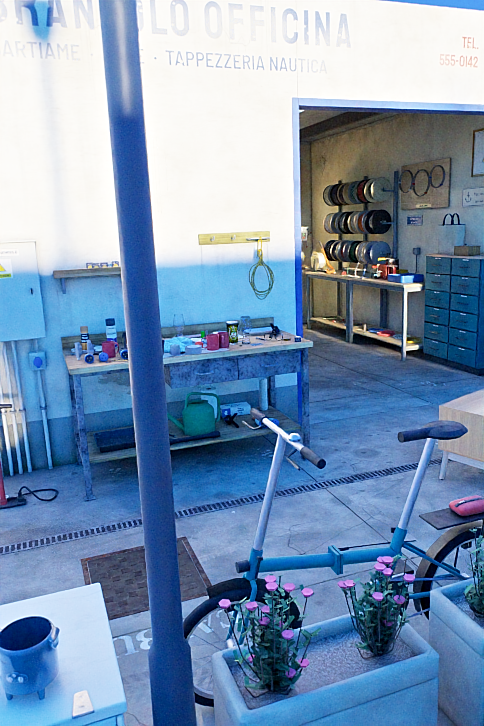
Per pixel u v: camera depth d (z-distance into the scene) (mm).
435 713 1765
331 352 7678
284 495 3704
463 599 2031
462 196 6656
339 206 9166
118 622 2574
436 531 3215
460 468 4006
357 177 8670
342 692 1619
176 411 4551
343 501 3601
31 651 1387
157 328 1316
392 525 3295
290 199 4531
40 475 4161
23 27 3692
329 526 3313
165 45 4001
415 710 1733
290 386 4852
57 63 3797
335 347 7971
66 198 3977
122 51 1170
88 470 3715
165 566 1427
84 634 1659
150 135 4083
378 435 4676
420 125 7209
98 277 4152
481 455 3571
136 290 1275
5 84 3720
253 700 1636
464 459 3707
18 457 4166
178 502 3673
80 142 3938
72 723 1380
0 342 4014
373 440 4574
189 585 2814
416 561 2943
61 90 3836
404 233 7760
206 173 4269
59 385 4207
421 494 3651
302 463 4191
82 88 3877
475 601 1908
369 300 8748
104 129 3973
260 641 1679
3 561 3089
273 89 4316
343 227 8591
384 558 1743
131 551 3133
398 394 5736
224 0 4075
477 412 3576
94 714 1395
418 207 7389
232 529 3322
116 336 4113
